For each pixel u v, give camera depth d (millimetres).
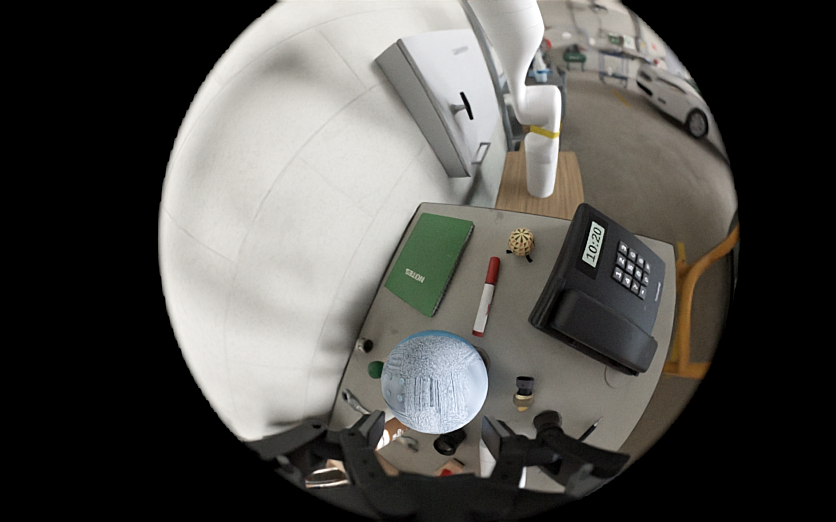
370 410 210
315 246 228
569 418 101
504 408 150
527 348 185
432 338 166
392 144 319
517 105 241
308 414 169
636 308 111
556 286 143
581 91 1763
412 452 133
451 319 255
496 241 288
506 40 111
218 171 62
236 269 109
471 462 104
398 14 159
